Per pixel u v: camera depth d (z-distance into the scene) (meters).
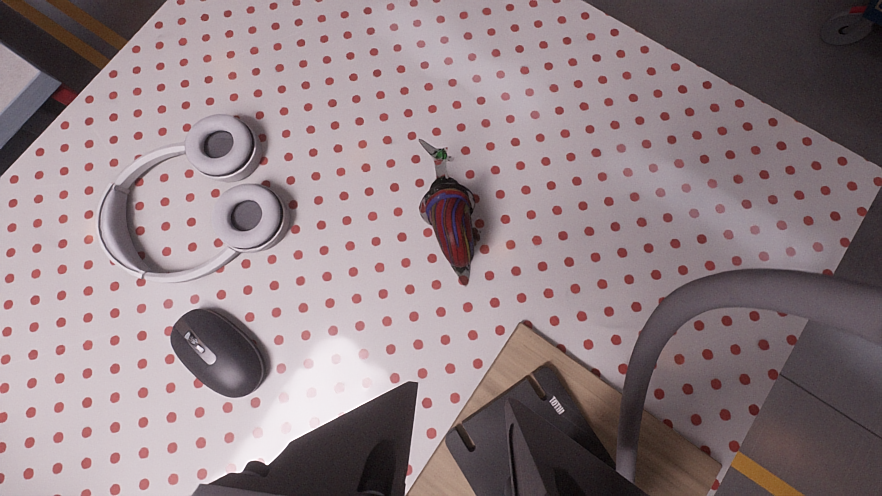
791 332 0.365
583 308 0.374
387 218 0.396
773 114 0.406
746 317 0.368
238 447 0.359
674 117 0.408
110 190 0.388
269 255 0.392
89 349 0.380
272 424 0.362
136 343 0.380
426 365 0.368
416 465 0.352
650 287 0.376
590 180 0.398
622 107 0.412
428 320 0.376
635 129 0.407
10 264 0.398
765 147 0.399
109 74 0.436
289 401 0.365
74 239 0.401
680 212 0.389
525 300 0.377
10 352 0.381
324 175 0.407
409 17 0.440
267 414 0.364
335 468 0.083
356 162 0.409
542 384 0.344
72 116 0.428
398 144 0.411
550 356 0.358
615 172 0.399
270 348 0.375
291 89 0.427
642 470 0.338
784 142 0.400
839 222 0.383
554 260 0.383
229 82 0.430
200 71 0.434
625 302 0.374
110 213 0.381
